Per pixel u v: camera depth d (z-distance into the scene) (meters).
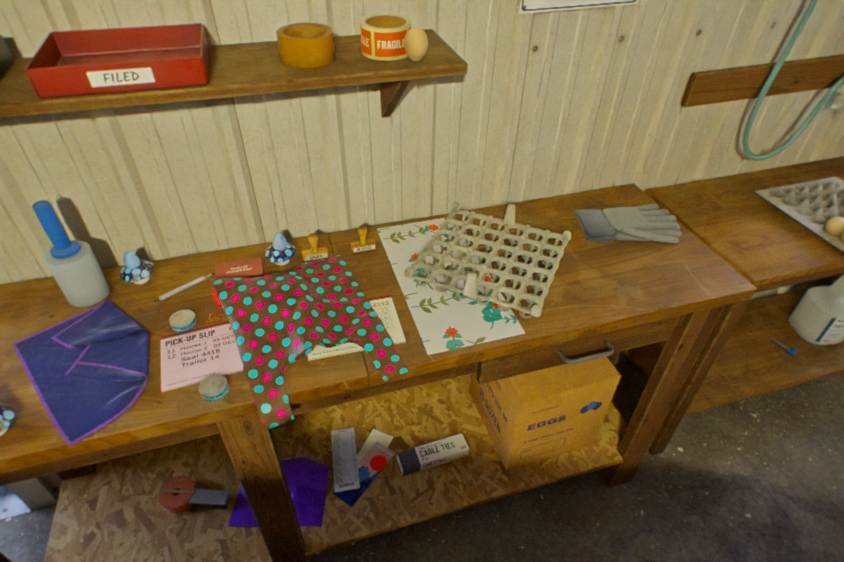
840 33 1.506
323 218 1.394
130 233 1.266
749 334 2.052
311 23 0.996
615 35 1.285
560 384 1.491
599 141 1.499
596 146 1.507
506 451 1.638
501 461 1.699
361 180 1.355
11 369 1.044
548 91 1.350
